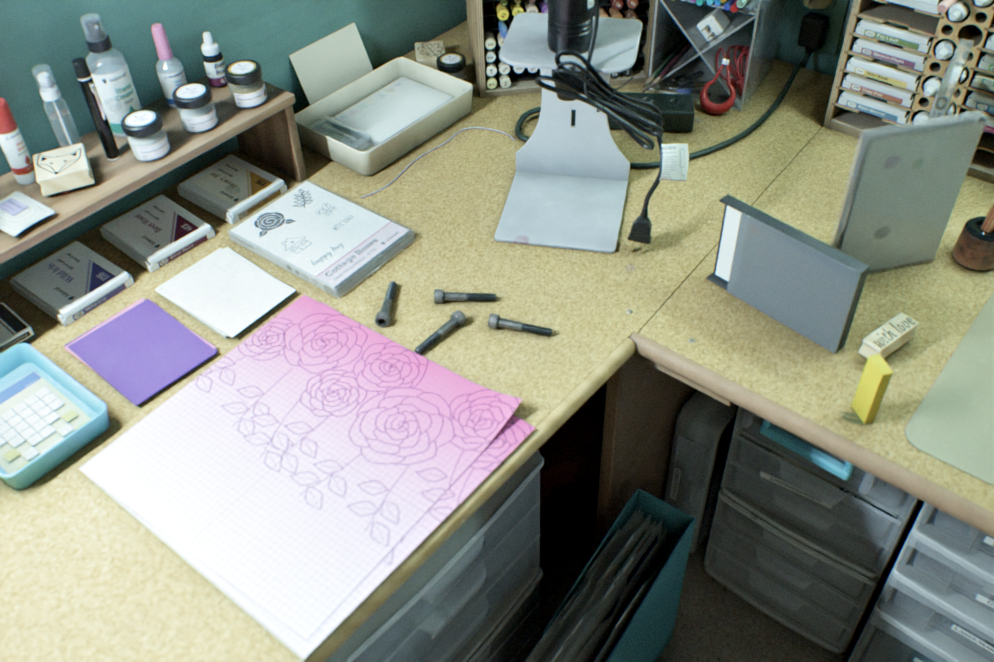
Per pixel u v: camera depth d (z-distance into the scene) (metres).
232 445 0.905
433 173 1.239
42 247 1.135
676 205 1.170
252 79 1.105
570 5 0.978
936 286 1.045
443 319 1.033
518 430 0.908
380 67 1.369
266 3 1.237
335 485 0.867
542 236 1.126
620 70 0.996
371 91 1.372
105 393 0.968
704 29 1.292
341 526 0.834
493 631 1.299
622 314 1.029
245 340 1.011
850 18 1.182
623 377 1.239
